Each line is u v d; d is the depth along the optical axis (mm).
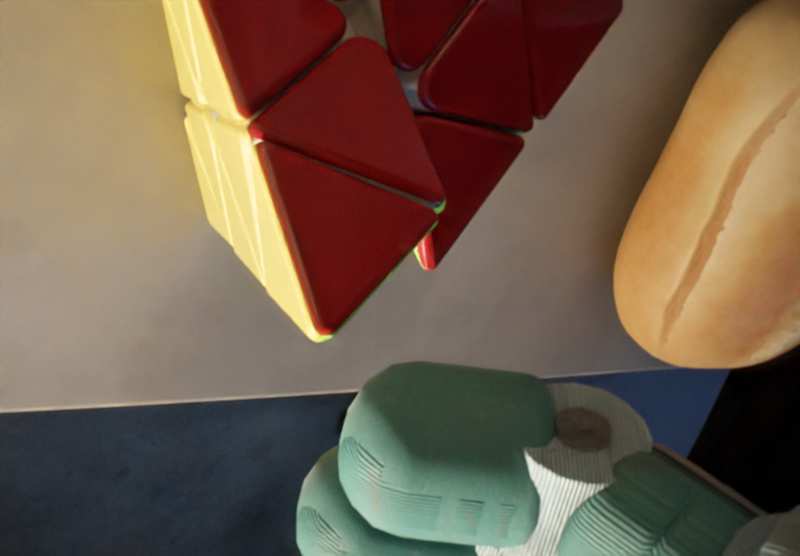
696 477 102
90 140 209
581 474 102
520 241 302
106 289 234
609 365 373
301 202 151
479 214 285
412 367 111
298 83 159
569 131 285
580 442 104
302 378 287
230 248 246
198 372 265
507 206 290
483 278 303
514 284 313
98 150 212
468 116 181
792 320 299
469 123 183
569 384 112
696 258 291
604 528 100
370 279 151
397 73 175
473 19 174
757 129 270
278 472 1941
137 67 205
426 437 105
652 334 311
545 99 189
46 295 226
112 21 196
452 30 174
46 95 198
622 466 102
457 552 119
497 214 289
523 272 312
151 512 1820
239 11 159
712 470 2585
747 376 2519
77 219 219
